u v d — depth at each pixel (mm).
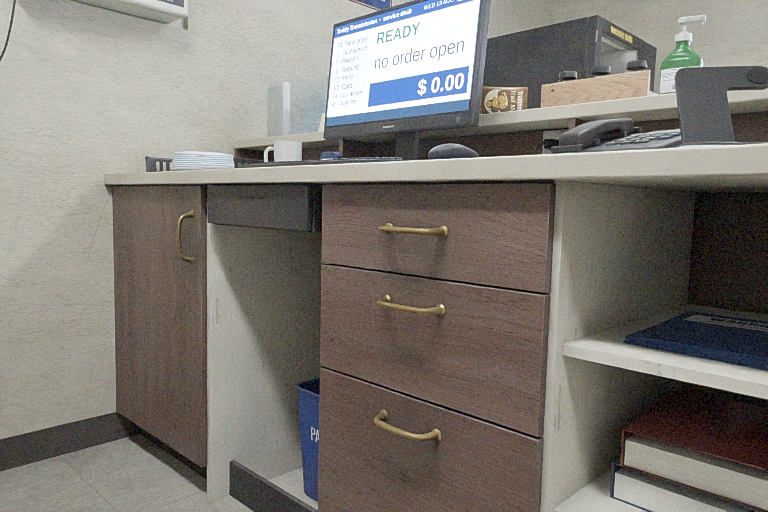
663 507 896
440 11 1398
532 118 1369
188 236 1612
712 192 1251
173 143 2108
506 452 921
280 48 2399
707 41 3279
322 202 1204
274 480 1776
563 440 916
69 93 1855
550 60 3021
